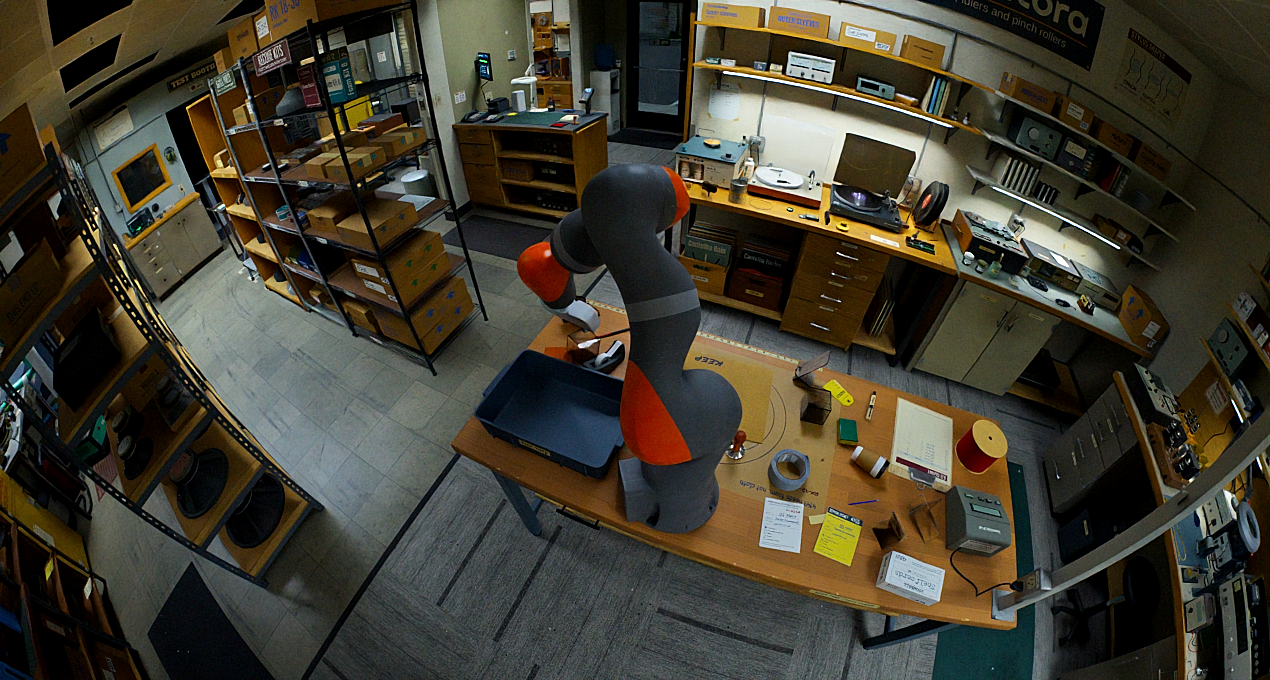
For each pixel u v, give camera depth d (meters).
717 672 1.332
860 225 2.151
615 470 1.096
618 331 1.472
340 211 1.898
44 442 1.099
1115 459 1.220
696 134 2.558
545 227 3.706
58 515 0.855
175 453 0.923
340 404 2.214
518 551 1.692
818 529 0.966
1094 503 1.420
